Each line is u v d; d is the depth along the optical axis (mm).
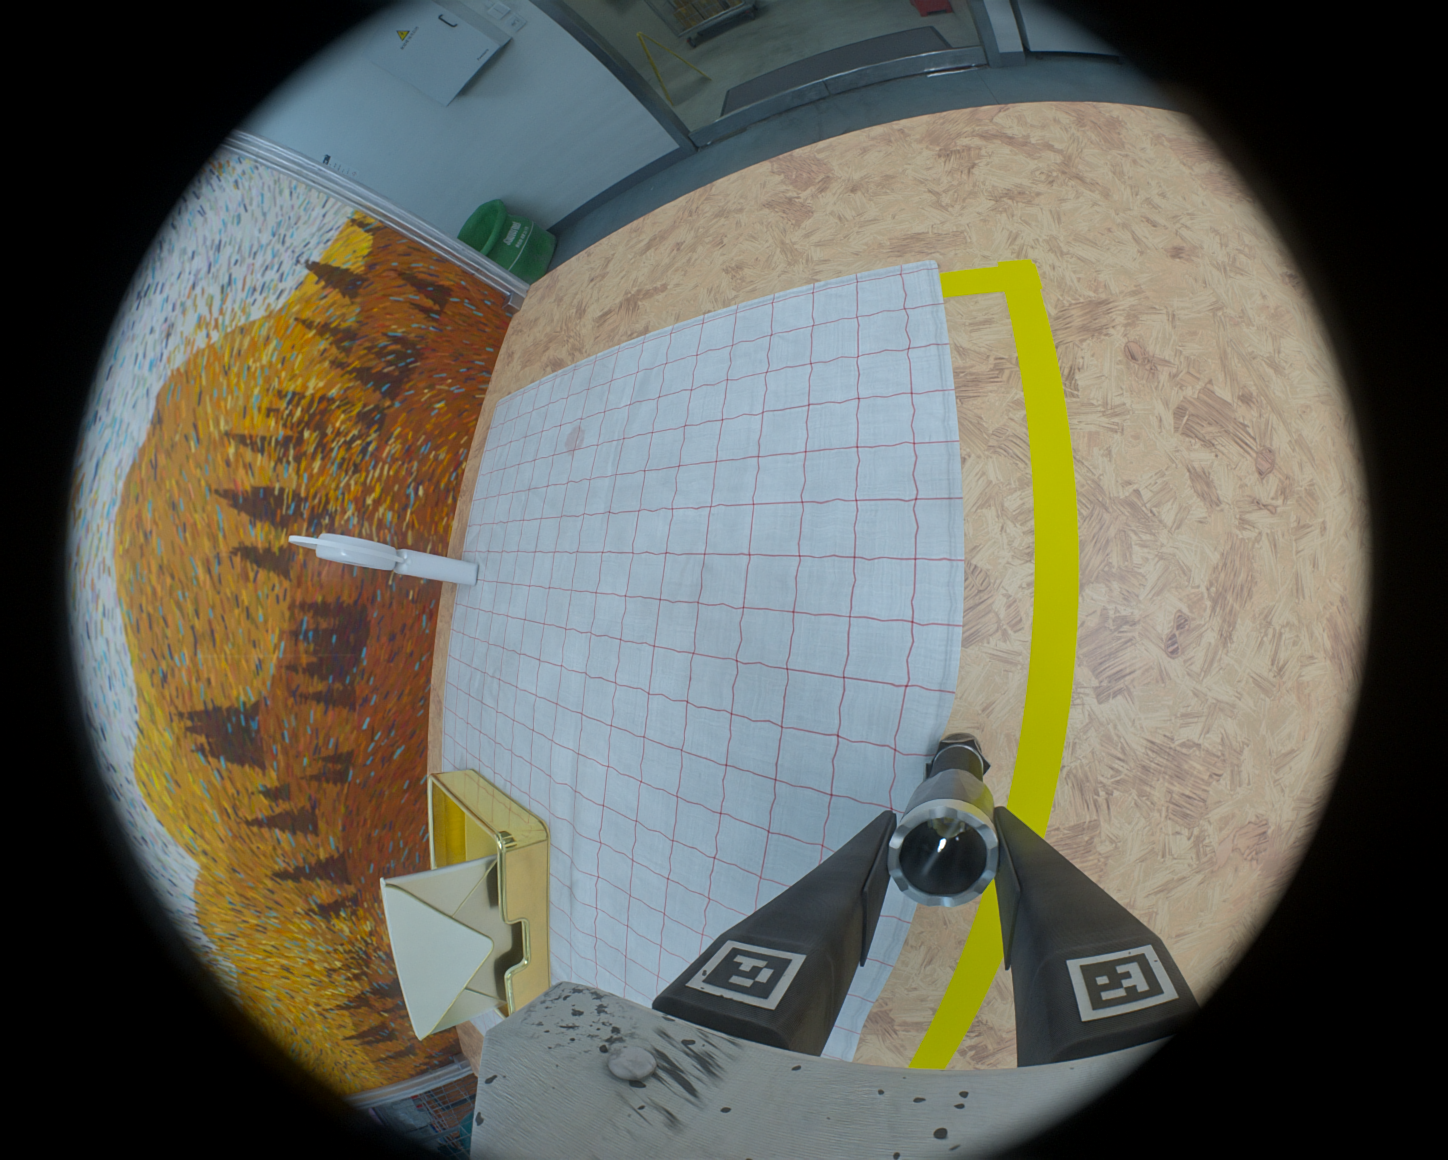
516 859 345
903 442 267
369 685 496
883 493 269
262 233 277
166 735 233
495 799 411
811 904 75
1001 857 88
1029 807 188
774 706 285
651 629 353
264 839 323
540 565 454
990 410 238
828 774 256
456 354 585
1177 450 168
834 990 56
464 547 571
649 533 372
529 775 413
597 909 334
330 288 392
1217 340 147
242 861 284
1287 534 118
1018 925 60
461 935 294
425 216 2027
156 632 240
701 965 56
